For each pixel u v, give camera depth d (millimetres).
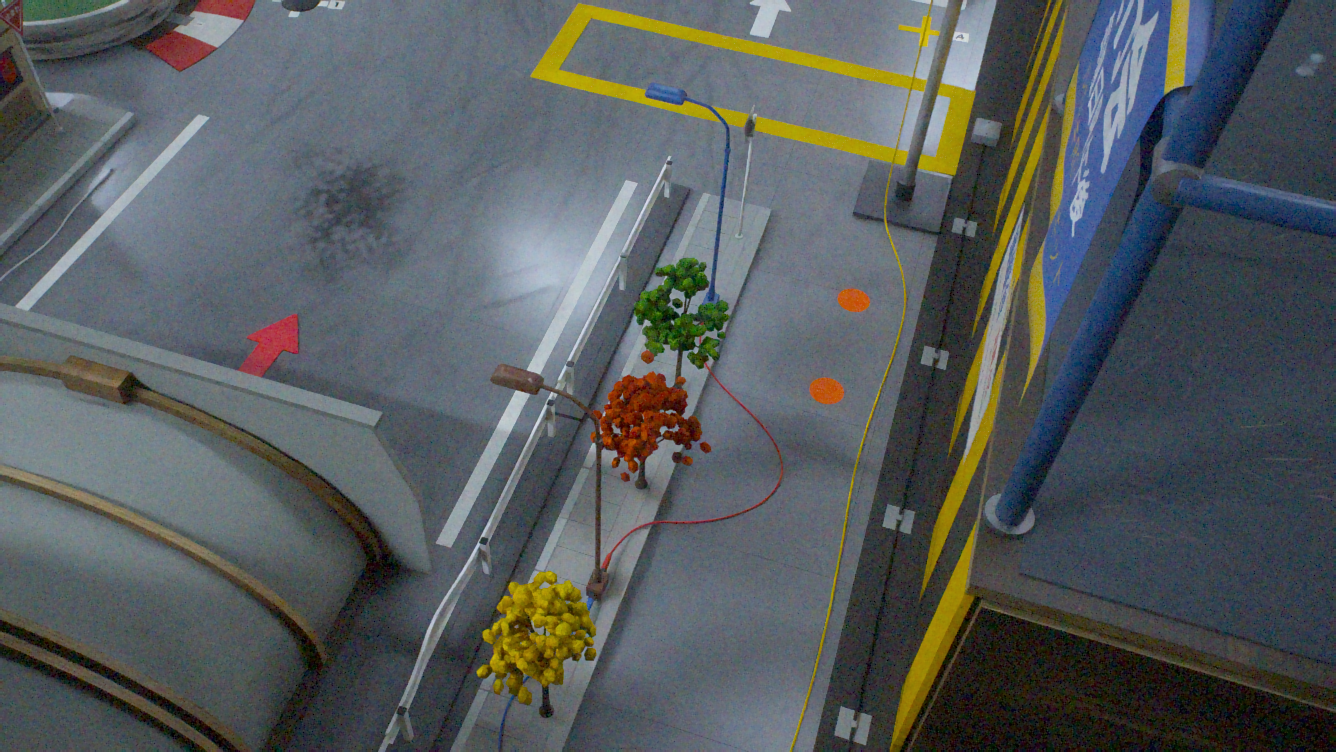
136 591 1470
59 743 1356
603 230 2269
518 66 2594
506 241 2238
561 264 2205
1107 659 1290
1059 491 1365
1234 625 1263
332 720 1617
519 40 2657
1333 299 1589
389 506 1653
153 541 1509
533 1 2758
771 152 2444
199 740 1434
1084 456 1399
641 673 1681
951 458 1880
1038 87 2189
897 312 2165
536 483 1867
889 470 1932
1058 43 2026
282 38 2618
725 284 2166
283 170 2337
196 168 2329
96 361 1606
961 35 2747
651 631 1725
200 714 1442
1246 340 1533
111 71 2512
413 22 2681
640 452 1709
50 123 2366
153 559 1498
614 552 1787
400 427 1943
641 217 2184
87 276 2129
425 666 1658
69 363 1603
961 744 1527
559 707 1624
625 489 1862
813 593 1778
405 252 2206
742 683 1679
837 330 2129
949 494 1756
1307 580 1303
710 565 1801
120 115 2393
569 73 2586
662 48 2663
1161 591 1285
